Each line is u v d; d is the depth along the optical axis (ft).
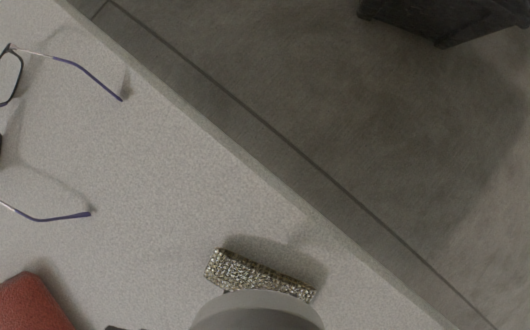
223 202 0.859
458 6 2.232
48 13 0.847
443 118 3.241
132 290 0.872
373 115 3.253
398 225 3.287
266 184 0.856
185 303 0.870
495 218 3.268
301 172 3.282
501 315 3.310
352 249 0.863
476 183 3.259
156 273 0.868
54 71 0.853
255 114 3.279
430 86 3.231
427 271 3.300
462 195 3.266
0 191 0.869
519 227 3.267
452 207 3.272
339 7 3.217
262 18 3.234
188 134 0.854
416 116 3.246
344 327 0.867
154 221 0.863
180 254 0.865
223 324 0.398
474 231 3.277
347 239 0.869
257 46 3.245
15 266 0.878
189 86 3.269
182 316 0.872
